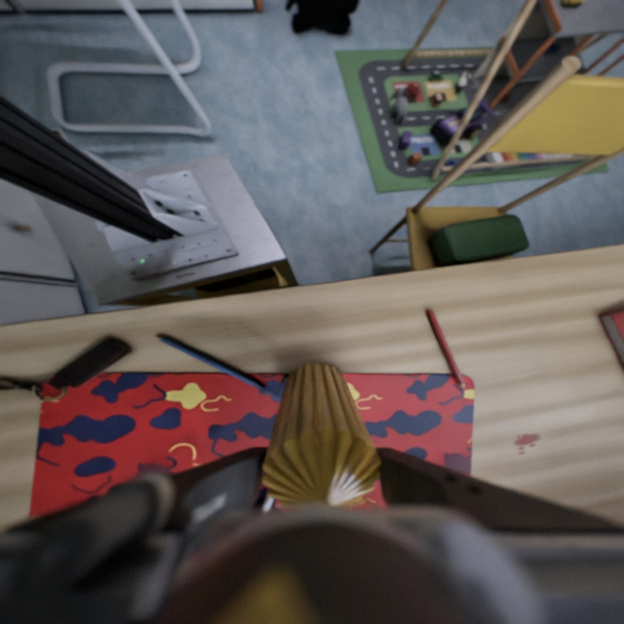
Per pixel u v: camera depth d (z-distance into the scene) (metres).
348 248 0.851
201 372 0.196
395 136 0.876
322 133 0.853
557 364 0.230
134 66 0.767
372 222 0.863
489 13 0.939
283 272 0.467
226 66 0.825
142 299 0.373
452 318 0.220
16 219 0.626
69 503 0.181
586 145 0.305
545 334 0.230
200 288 0.562
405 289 0.216
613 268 0.240
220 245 0.338
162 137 0.795
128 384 0.188
